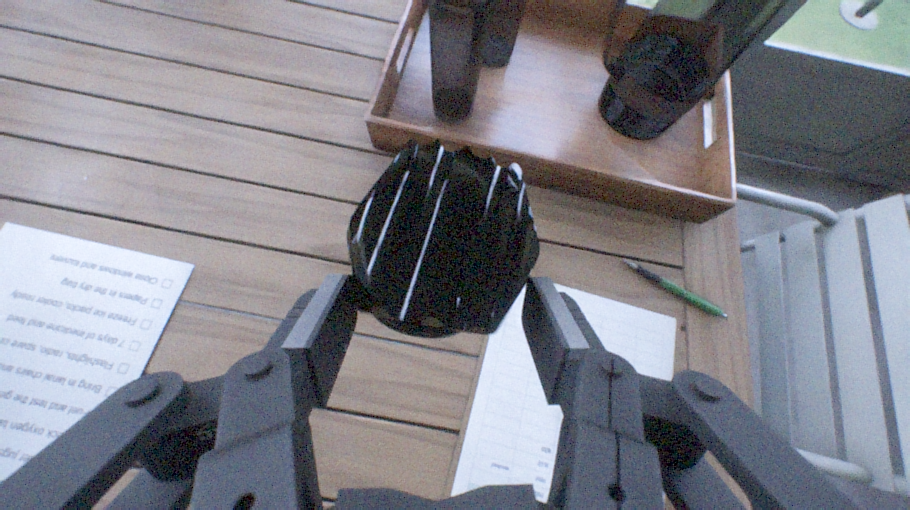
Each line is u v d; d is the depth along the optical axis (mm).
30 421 298
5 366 310
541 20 495
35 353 315
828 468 454
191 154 392
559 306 91
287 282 356
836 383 1140
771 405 612
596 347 83
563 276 384
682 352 369
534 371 345
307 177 395
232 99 419
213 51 439
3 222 350
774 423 599
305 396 75
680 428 65
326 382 84
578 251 396
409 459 315
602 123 447
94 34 431
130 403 56
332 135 415
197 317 338
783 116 1209
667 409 67
